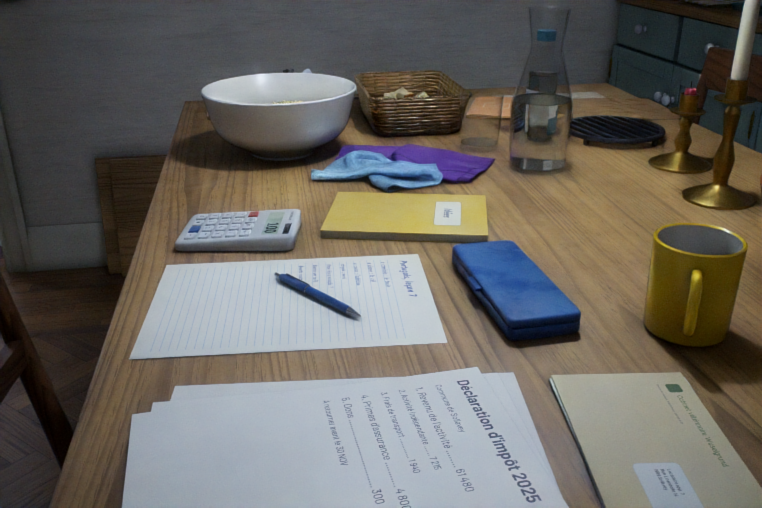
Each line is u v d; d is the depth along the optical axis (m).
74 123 2.506
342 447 0.580
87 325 2.307
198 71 2.503
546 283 0.788
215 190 1.140
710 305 0.692
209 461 0.567
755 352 0.706
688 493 0.526
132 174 2.537
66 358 2.134
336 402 0.634
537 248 0.931
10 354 0.897
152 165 2.541
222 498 0.530
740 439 0.589
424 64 2.614
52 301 2.454
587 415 0.609
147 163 2.537
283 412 0.622
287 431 0.599
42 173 2.554
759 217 1.019
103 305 2.426
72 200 2.606
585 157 1.279
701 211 1.042
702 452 0.566
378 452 0.574
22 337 0.931
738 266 0.684
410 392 0.647
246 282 0.850
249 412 0.622
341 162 1.227
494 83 2.681
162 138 2.571
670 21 2.281
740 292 0.818
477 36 2.605
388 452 0.574
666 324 0.715
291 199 1.101
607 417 0.607
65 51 2.414
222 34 2.469
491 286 0.782
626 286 0.834
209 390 0.656
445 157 1.235
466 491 0.535
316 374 0.678
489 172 1.208
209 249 0.927
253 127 1.191
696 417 0.606
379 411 0.622
